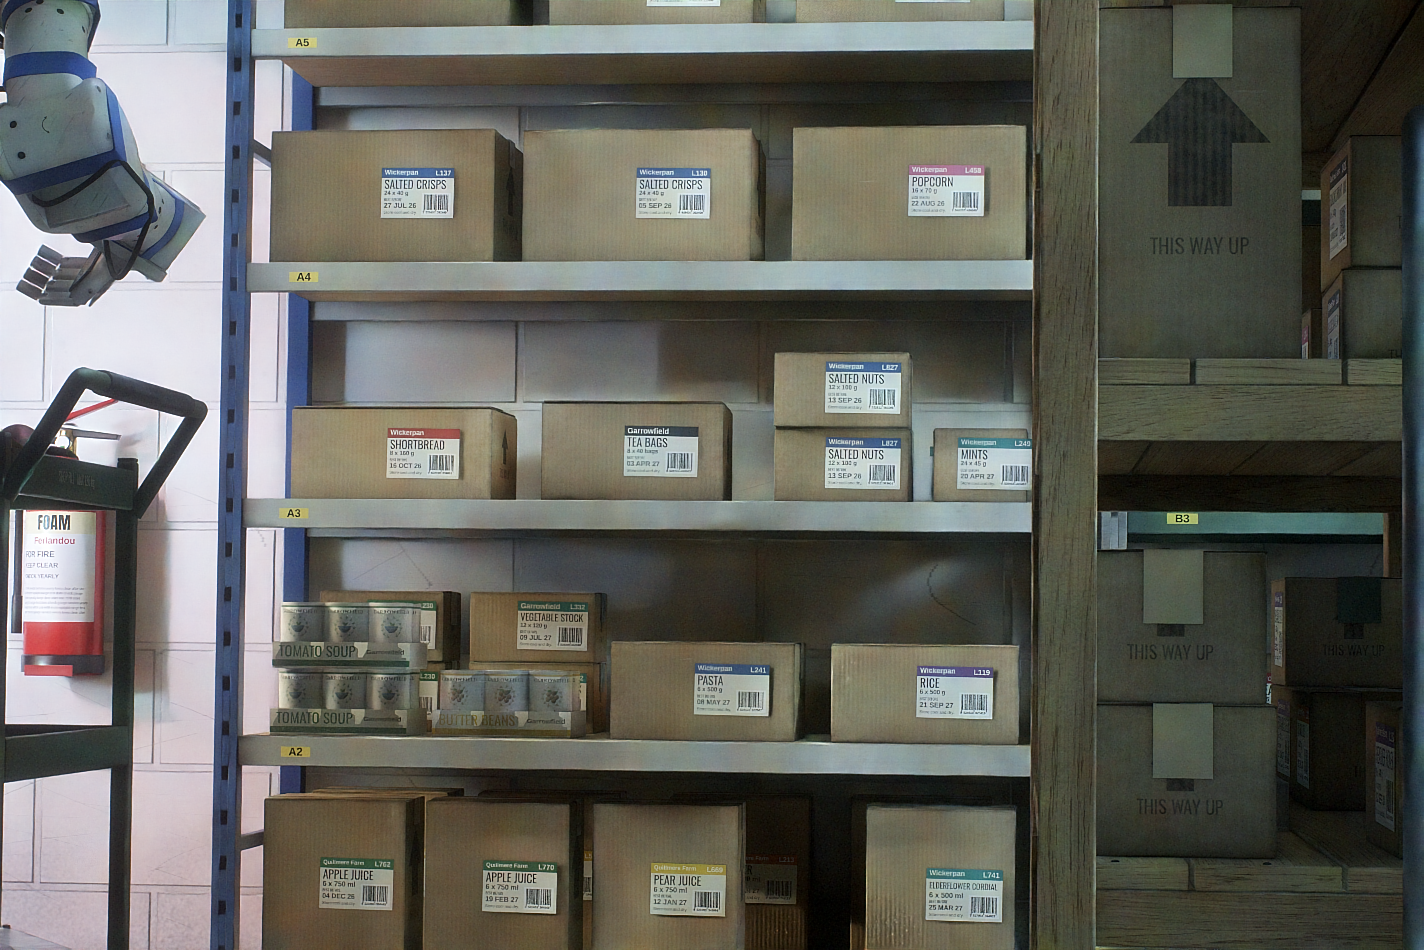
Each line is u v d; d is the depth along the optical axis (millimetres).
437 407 5135
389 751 5032
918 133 5028
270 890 5069
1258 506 3692
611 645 5051
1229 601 2440
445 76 5466
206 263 5641
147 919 5584
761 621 5502
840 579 5488
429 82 5527
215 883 5046
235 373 5129
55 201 3131
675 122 5565
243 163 5108
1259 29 2455
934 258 5014
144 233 3223
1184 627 2443
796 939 5238
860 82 5483
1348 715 3132
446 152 5104
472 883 5037
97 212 3163
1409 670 2231
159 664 5612
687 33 5047
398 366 5593
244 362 5094
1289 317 2440
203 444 5623
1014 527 4946
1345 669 3409
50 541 5465
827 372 5017
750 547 5507
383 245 5108
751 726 5015
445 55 5089
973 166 5013
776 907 5244
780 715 5010
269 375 5617
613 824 5024
